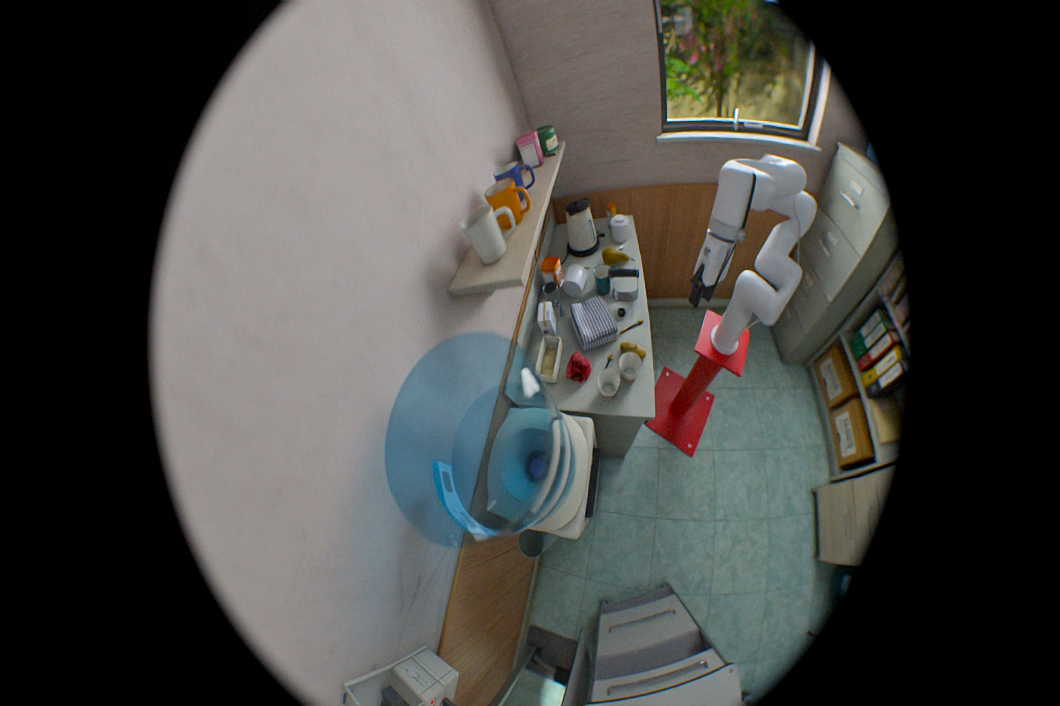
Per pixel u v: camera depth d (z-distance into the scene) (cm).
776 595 49.2
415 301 41.5
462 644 44.1
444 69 40.0
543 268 95.6
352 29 16.9
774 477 82.5
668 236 125.8
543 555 116.8
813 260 71.0
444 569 44.3
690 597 74.1
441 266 48.2
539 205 55.5
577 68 71.3
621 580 94.5
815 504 59.1
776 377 107.7
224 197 9.8
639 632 52.5
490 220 41.4
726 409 117.0
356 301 29.6
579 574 104.2
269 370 17.3
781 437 90.1
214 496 8.4
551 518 46.9
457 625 43.8
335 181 23.6
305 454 20.9
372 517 29.5
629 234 104.7
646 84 67.9
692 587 76.7
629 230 106.3
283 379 19.0
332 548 21.5
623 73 67.5
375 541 29.0
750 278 48.3
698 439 116.2
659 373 149.6
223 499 9.4
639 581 90.5
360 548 26.0
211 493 8.2
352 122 23.6
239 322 13.7
